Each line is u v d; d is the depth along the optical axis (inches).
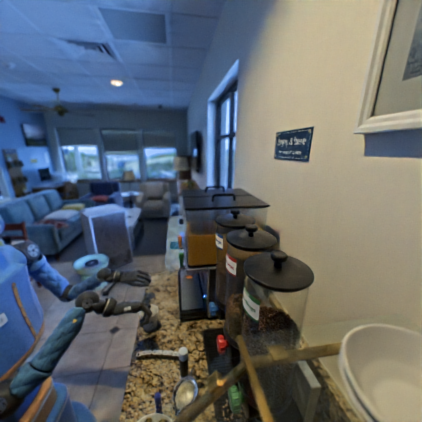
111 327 82.03
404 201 16.52
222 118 105.73
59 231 130.88
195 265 35.32
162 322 38.64
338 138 22.80
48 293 100.99
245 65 49.57
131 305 29.59
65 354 71.18
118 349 73.07
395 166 17.07
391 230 17.64
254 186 47.64
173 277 52.18
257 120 44.17
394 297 17.66
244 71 50.43
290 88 31.45
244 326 18.03
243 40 50.09
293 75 30.53
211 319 39.39
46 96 179.22
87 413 49.79
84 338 77.21
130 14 69.48
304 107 28.37
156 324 36.98
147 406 26.04
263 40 39.58
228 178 89.01
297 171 30.70
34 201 143.67
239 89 54.73
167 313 40.76
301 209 30.18
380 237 18.62
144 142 261.32
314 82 26.16
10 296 32.48
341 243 23.10
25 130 200.65
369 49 18.79
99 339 76.85
